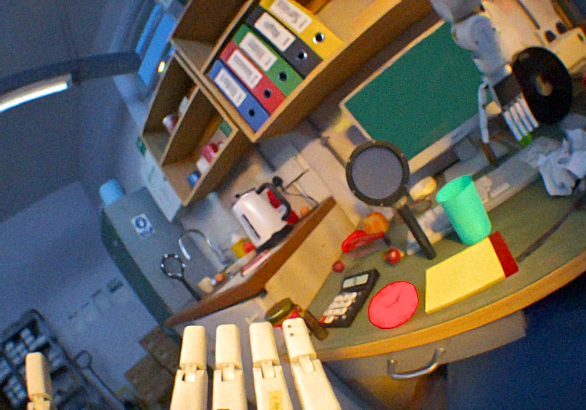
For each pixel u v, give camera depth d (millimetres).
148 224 1564
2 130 1143
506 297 202
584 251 123
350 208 1059
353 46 554
